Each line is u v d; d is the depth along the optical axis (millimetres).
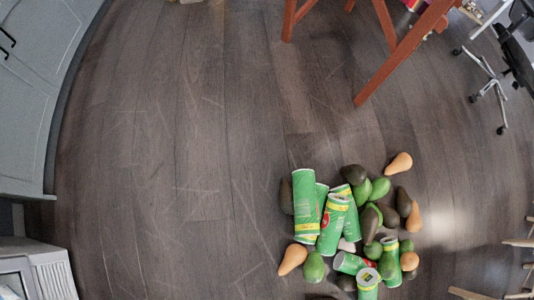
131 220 568
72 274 482
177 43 735
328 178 629
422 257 573
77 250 515
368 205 582
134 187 594
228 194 606
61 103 625
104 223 556
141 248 549
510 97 879
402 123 690
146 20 781
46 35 372
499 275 522
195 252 560
